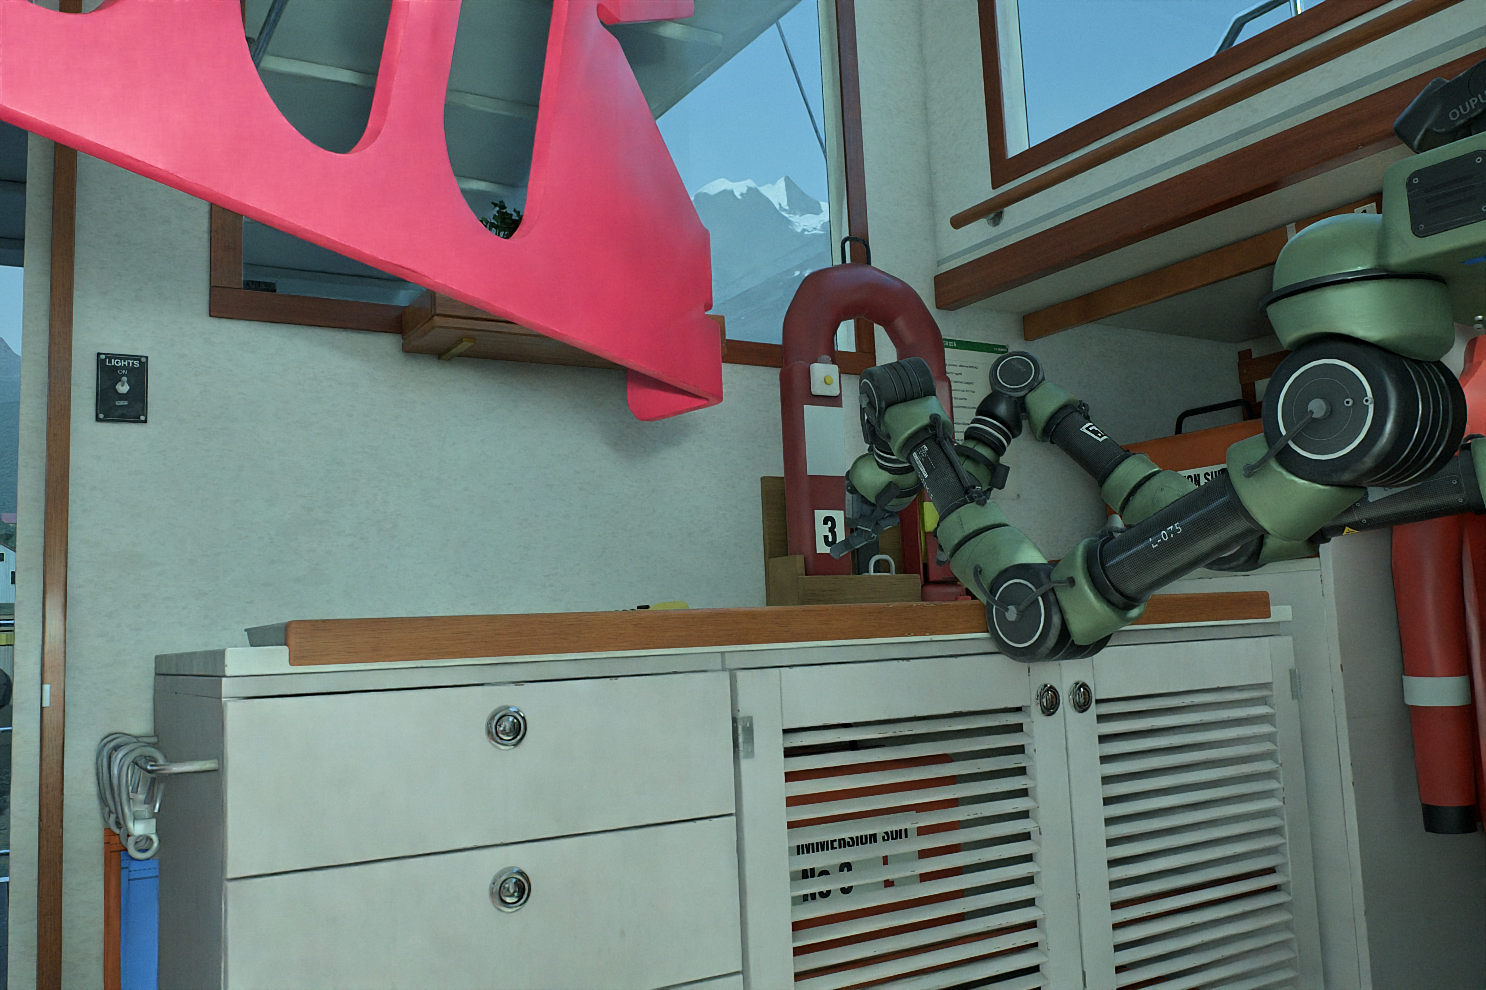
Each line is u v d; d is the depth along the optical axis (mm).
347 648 1088
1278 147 1634
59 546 1416
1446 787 1705
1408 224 911
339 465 1639
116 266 1526
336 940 1055
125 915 1148
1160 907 1587
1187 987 1592
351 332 1670
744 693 1298
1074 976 1490
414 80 384
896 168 2227
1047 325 2282
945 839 1418
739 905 1264
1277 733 1751
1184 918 1615
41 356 1470
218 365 1575
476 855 1128
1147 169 1840
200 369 1563
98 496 1483
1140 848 1582
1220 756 1681
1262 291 2257
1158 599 1649
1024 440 2308
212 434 1561
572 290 467
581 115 486
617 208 509
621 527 1847
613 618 1227
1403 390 923
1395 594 1774
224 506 1557
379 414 1676
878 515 1569
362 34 2838
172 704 1332
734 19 2851
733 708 1300
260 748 1042
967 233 2181
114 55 278
